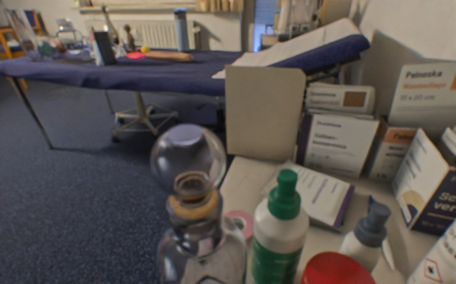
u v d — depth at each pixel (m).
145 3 2.626
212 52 1.509
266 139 0.497
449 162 0.335
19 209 1.272
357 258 0.238
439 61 0.384
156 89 1.105
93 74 1.204
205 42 2.590
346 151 0.441
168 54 1.335
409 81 0.372
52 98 2.673
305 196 0.386
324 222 0.349
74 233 1.134
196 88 1.025
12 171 1.554
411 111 0.394
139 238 1.104
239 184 0.459
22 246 1.082
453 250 0.227
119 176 1.490
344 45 0.755
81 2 2.804
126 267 0.986
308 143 0.459
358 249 0.237
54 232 1.141
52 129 2.041
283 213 0.206
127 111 2.325
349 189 0.405
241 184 0.459
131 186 1.410
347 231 0.362
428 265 0.257
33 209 1.270
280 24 1.646
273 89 0.435
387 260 0.317
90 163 1.612
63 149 1.768
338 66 0.775
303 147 0.468
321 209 0.362
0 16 3.201
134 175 1.496
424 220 0.343
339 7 2.079
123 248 1.061
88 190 1.387
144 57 1.438
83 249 1.061
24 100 1.553
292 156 0.501
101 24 2.689
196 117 2.176
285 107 0.447
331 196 0.384
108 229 1.150
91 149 1.760
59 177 1.492
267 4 2.304
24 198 1.341
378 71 1.126
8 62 1.414
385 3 1.166
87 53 1.606
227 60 1.340
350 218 0.383
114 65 1.294
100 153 1.713
